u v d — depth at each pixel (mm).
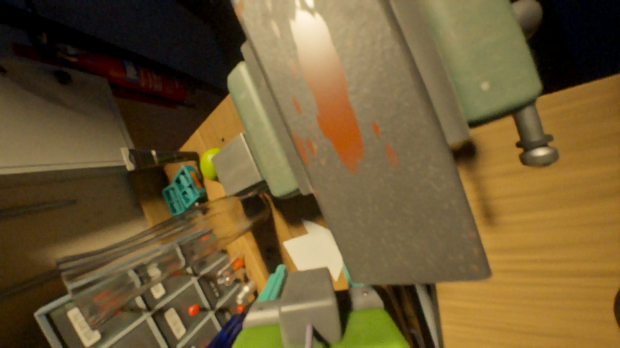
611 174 122
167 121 506
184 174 343
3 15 258
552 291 158
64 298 175
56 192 273
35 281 218
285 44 59
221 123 272
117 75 366
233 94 90
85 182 310
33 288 219
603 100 116
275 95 66
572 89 124
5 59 224
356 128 54
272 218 269
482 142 161
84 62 323
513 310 179
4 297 195
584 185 132
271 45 61
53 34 290
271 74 64
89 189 312
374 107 51
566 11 517
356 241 65
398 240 57
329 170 63
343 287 235
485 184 167
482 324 198
